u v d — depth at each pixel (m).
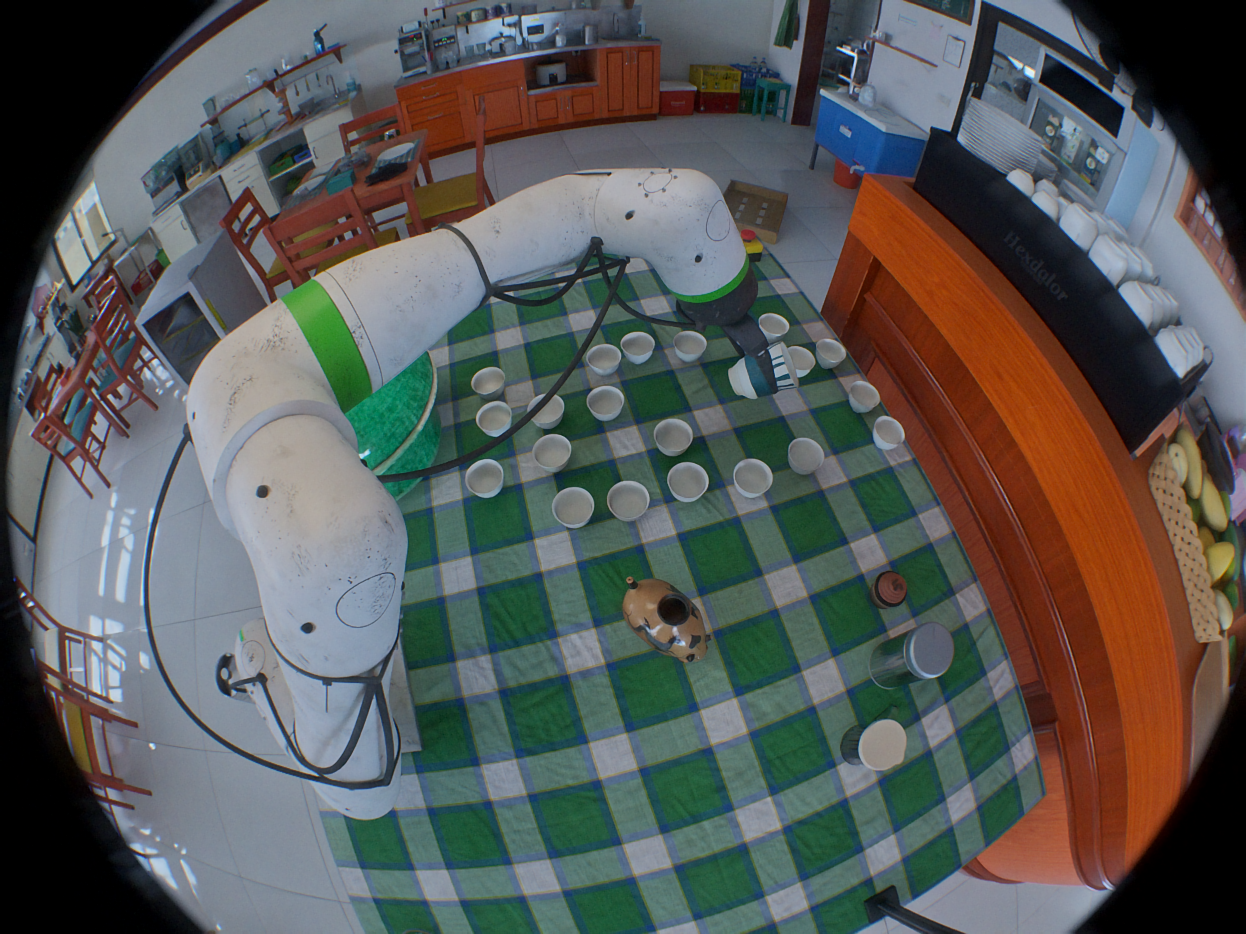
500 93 2.924
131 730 0.983
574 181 0.459
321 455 0.237
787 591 0.768
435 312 0.377
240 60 1.659
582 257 0.509
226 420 0.224
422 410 0.757
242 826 0.948
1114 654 0.453
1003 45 1.205
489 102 2.965
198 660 1.277
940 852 0.506
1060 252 0.535
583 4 2.550
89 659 1.078
